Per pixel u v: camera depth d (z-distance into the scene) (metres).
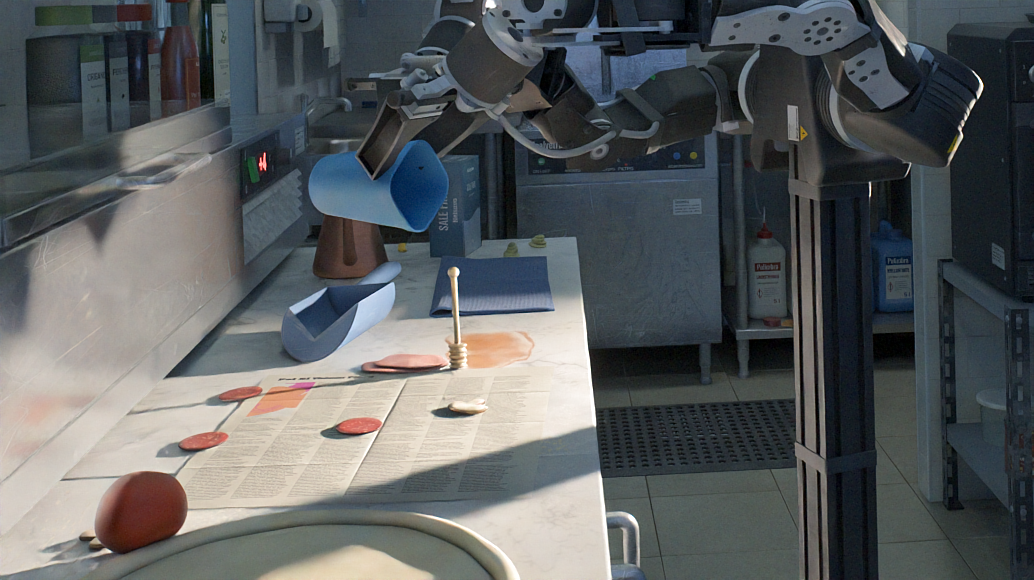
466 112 0.956
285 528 0.959
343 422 1.201
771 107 1.313
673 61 4.607
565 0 0.919
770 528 2.941
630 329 3.974
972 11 3.050
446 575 0.875
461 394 1.285
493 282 1.768
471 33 0.958
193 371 1.396
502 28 0.956
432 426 1.192
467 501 1.015
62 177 1.412
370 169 0.980
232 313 1.652
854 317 1.296
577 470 1.075
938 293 3.040
